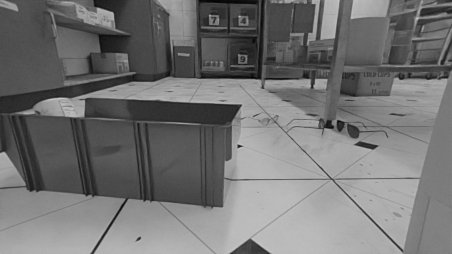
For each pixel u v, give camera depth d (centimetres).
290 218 42.1
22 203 46.1
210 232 38.4
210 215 42.5
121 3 255.4
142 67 274.5
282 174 58.0
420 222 30.1
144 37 265.9
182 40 337.4
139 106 62.7
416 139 86.3
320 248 35.7
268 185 52.8
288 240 37.1
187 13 361.7
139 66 274.0
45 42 128.7
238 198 47.7
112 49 267.3
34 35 122.0
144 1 256.3
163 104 61.5
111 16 228.5
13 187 51.7
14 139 46.6
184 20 364.1
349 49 104.8
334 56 91.5
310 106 145.4
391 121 111.4
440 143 27.3
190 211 43.6
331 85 93.6
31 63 119.2
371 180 56.2
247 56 343.7
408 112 131.4
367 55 101.4
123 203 45.9
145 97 169.3
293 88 239.2
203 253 34.4
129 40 265.8
